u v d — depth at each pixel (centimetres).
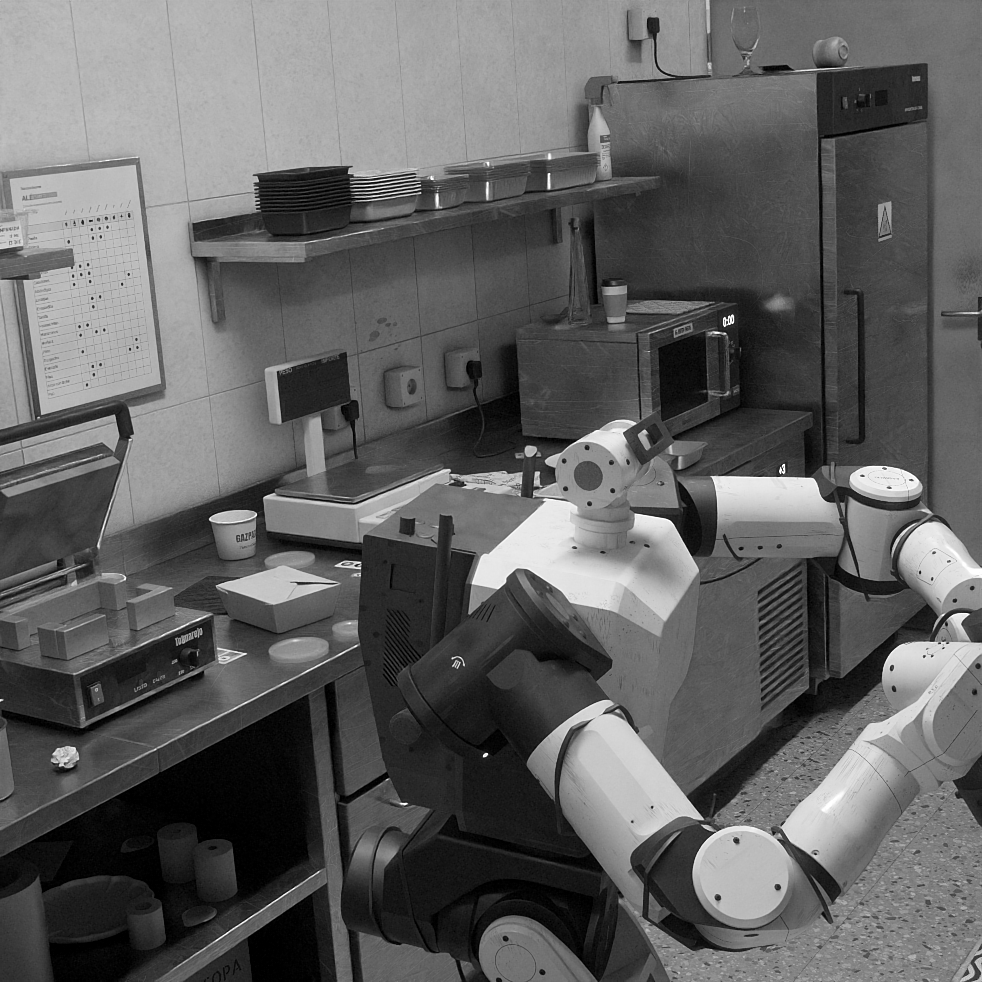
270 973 299.2
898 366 466.4
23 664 246.2
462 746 139.2
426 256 400.1
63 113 302.5
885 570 178.9
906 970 331.6
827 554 181.6
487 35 414.0
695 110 433.2
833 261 422.2
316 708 271.2
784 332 434.3
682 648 163.5
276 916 267.4
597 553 156.2
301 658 267.6
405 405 389.3
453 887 167.7
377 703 161.1
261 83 346.1
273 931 295.9
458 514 165.0
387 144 383.7
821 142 416.4
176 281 330.2
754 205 430.4
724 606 393.7
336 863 279.2
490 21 414.6
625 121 445.3
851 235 428.9
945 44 474.5
